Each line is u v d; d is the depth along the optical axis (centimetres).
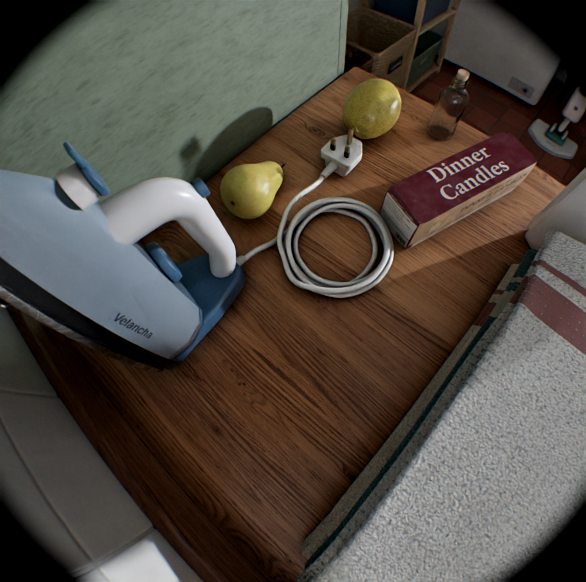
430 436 21.7
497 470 20.7
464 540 19.3
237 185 35.6
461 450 21.4
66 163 27.9
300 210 38.4
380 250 38.5
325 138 45.4
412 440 23.7
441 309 35.4
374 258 37.5
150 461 29.4
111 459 25.6
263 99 42.0
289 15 34.9
